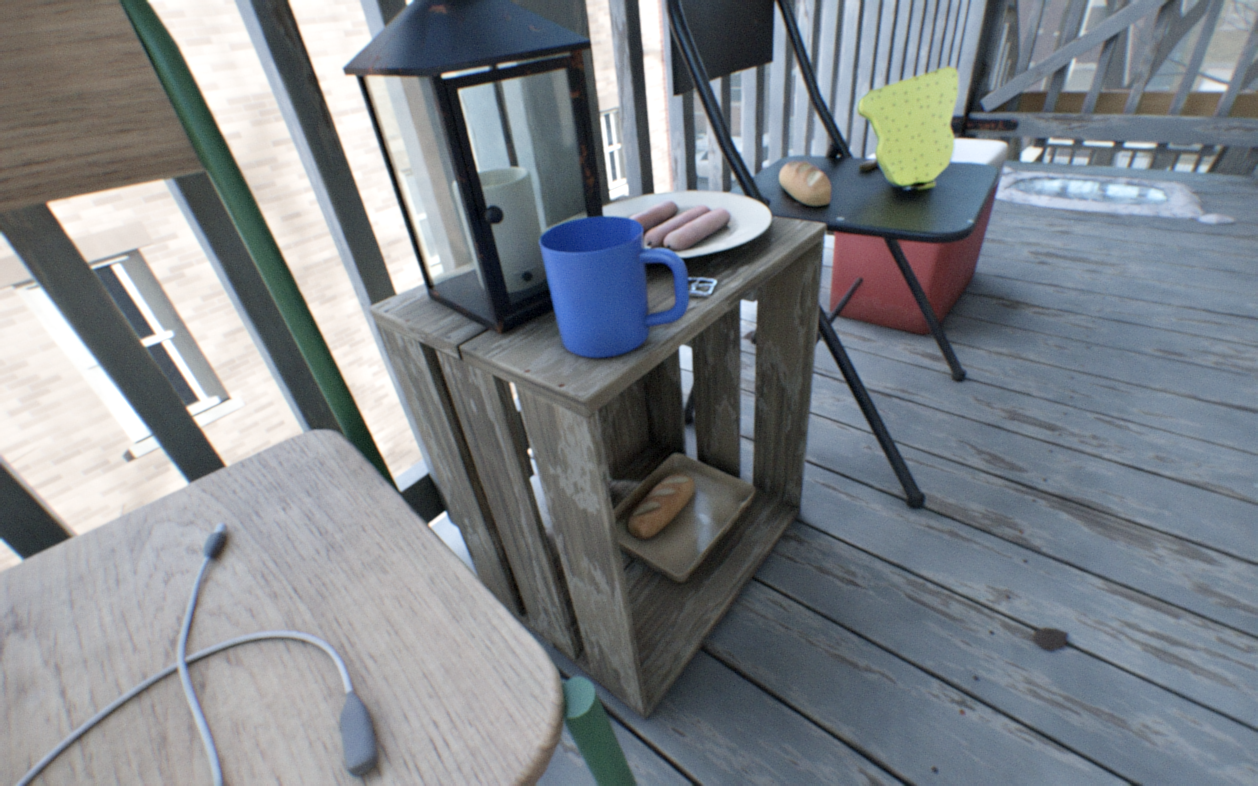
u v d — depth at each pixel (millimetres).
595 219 486
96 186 395
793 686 726
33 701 316
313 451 482
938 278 1295
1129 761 625
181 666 318
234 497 443
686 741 685
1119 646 729
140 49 380
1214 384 1131
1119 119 2122
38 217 452
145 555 400
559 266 432
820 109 1074
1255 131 1923
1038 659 725
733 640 785
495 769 266
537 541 633
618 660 660
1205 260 1561
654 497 936
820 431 1129
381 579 364
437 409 626
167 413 557
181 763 281
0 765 287
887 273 1356
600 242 497
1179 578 798
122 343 515
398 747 278
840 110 1585
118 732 297
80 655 338
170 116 402
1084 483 955
